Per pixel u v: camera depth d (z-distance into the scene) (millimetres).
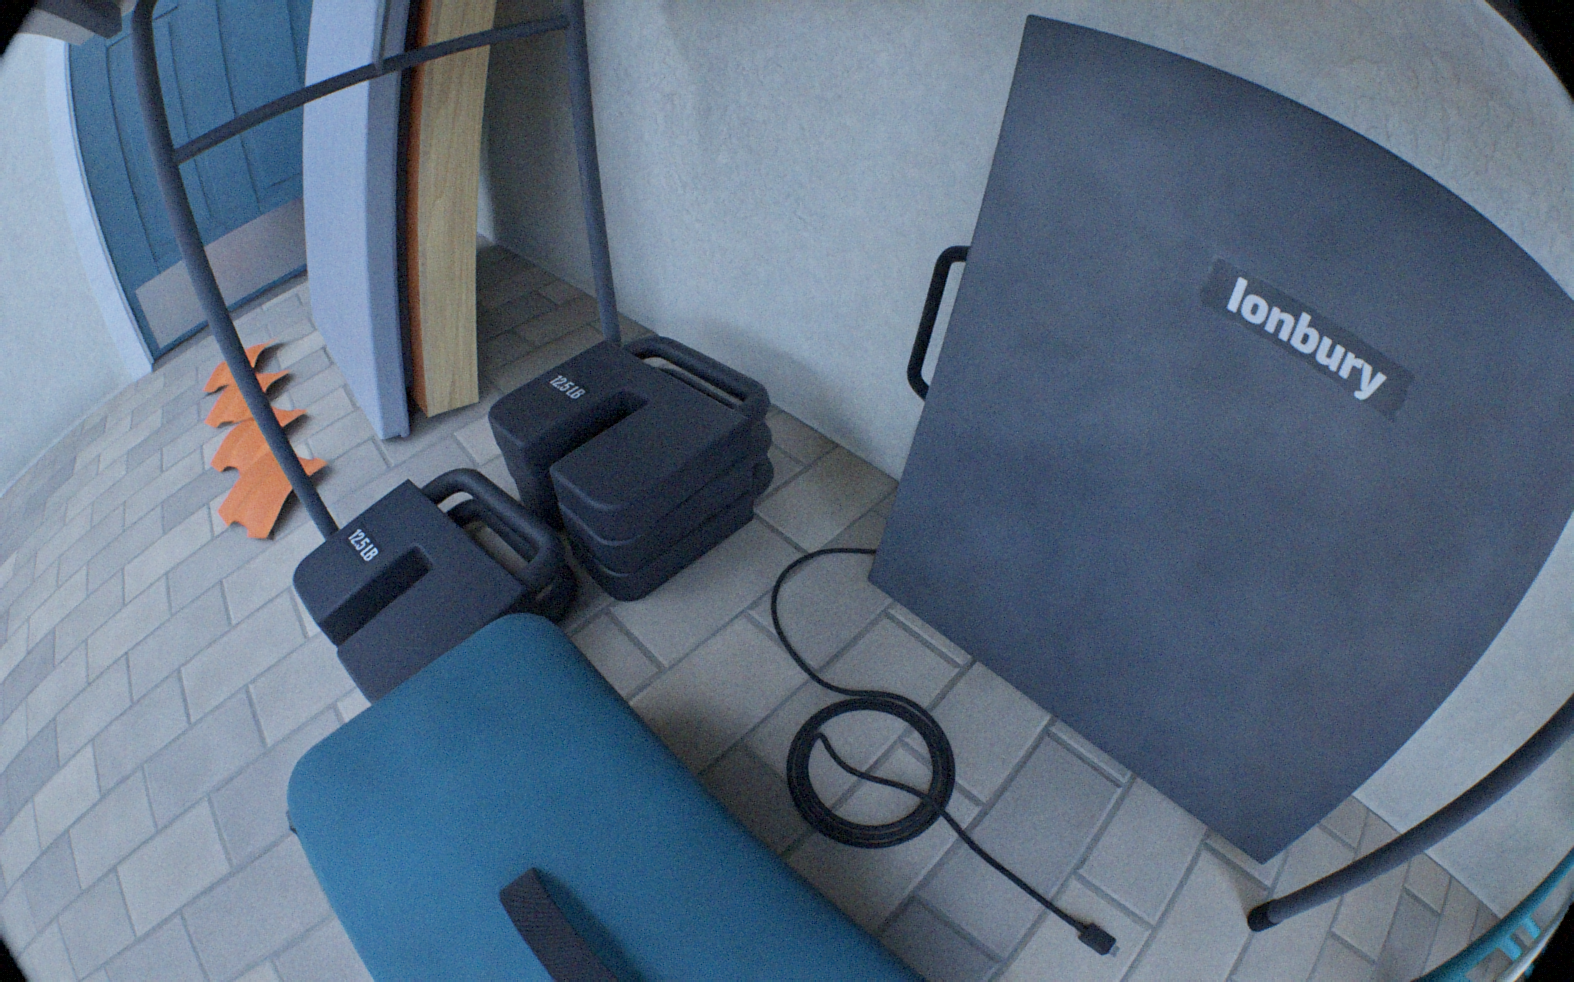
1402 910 336
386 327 719
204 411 909
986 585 559
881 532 723
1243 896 406
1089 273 400
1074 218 392
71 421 896
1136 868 445
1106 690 500
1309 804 373
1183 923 401
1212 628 414
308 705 538
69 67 452
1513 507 212
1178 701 451
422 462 800
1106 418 430
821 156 601
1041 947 407
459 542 583
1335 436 309
